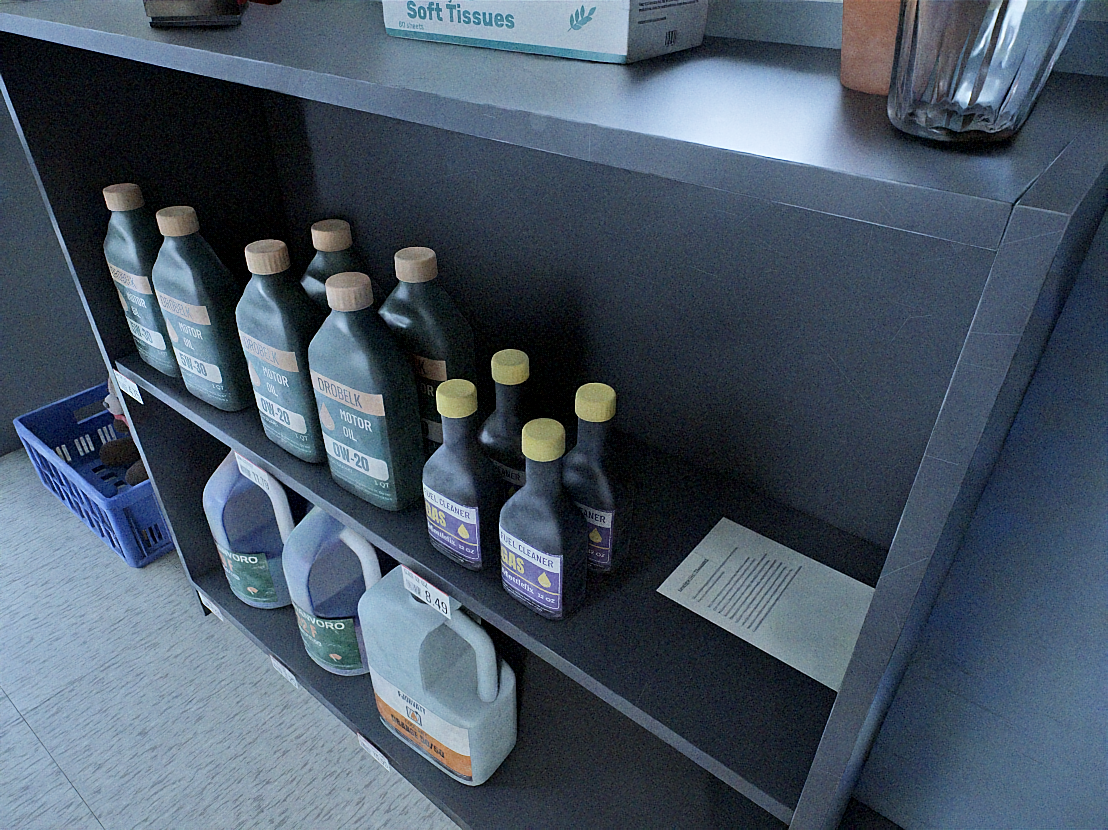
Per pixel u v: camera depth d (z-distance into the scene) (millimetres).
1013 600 673
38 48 810
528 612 640
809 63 507
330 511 764
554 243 806
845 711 420
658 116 370
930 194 277
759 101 401
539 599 622
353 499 762
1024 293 271
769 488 767
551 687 1061
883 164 301
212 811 999
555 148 376
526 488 585
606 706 1036
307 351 735
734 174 322
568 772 956
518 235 834
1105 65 474
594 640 616
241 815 994
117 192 848
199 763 1055
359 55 520
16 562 1376
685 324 743
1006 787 768
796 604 650
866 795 905
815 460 717
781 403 713
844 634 623
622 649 609
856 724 419
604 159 360
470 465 627
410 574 688
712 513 748
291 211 1104
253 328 743
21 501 1518
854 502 710
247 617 1162
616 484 627
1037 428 595
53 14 709
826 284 633
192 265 801
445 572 679
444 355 713
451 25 559
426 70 472
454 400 593
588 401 591
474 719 867
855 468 693
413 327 715
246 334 757
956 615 717
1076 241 340
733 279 687
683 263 714
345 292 637
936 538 337
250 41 572
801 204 309
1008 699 721
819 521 740
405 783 1033
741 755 533
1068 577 632
